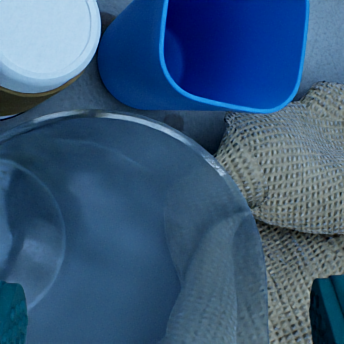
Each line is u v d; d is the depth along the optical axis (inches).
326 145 14.98
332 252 14.60
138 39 11.69
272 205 14.05
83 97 14.24
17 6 9.44
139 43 11.62
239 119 14.07
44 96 10.40
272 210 14.13
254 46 12.82
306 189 13.91
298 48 11.71
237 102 12.54
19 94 10.14
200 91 14.01
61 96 14.05
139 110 14.73
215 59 13.91
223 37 13.69
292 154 13.91
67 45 9.75
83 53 9.81
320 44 16.56
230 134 13.54
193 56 14.64
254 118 14.16
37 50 9.58
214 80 13.79
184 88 14.64
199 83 14.23
